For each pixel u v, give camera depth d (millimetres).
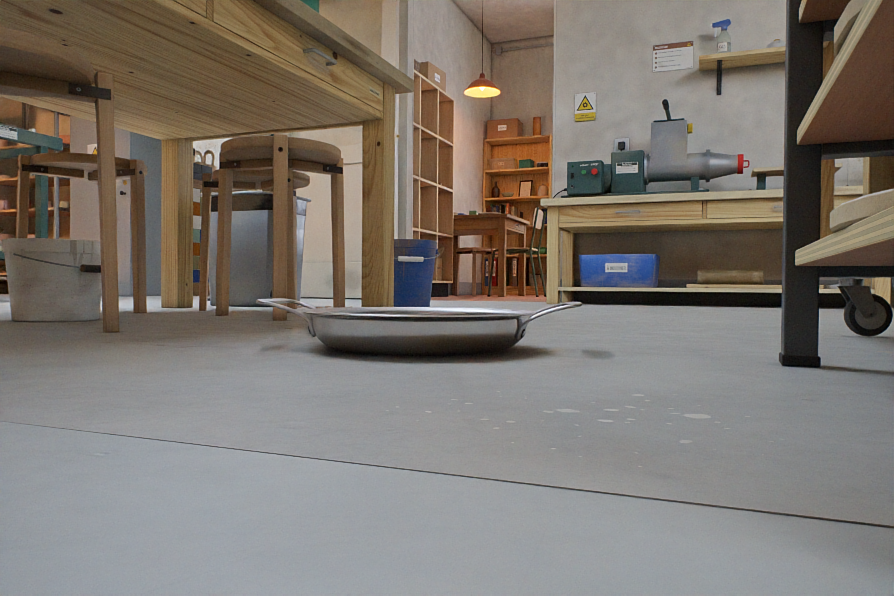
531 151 7939
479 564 212
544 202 3537
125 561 212
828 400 529
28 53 1021
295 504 269
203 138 2482
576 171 3559
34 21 1383
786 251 765
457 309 1091
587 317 1988
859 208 436
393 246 2242
